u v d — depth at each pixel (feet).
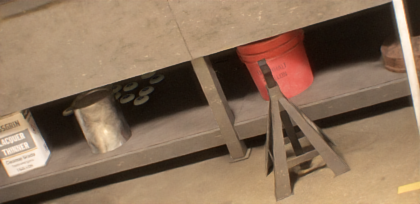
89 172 14.517
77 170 14.539
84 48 13.623
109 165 14.414
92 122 14.457
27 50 13.783
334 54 14.584
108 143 14.557
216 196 13.377
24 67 13.892
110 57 13.608
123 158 14.331
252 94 14.454
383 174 12.333
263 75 12.567
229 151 13.985
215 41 13.258
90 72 13.746
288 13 12.937
